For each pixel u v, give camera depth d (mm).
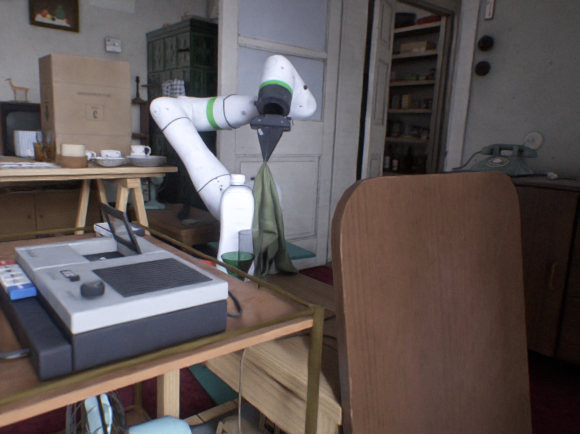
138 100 3849
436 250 801
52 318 517
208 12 4278
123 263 618
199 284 549
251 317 626
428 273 785
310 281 1245
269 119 1301
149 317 504
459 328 844
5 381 451
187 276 571
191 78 3361
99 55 3757
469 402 861
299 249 1679
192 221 2350
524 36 2154
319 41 2943
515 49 2189
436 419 793
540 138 2124
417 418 759
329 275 3073
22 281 586
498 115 2273
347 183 3382
